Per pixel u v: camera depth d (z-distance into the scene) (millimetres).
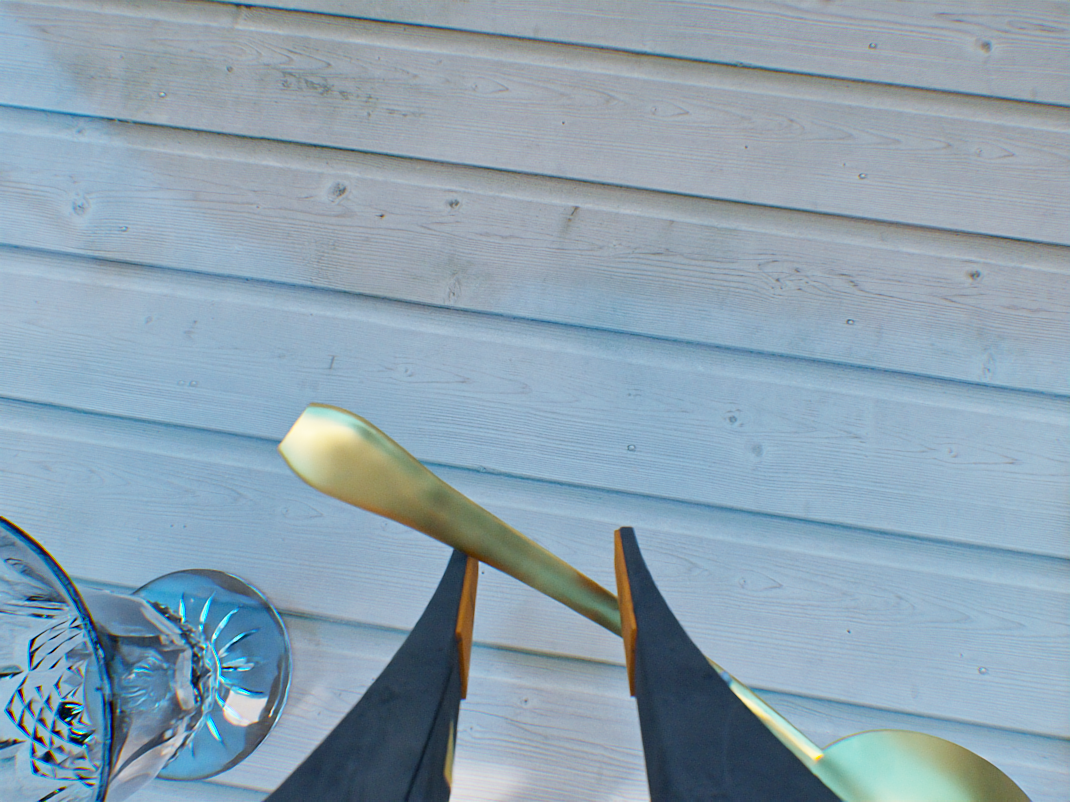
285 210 569
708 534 516
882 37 587
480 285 554
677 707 145
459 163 574
